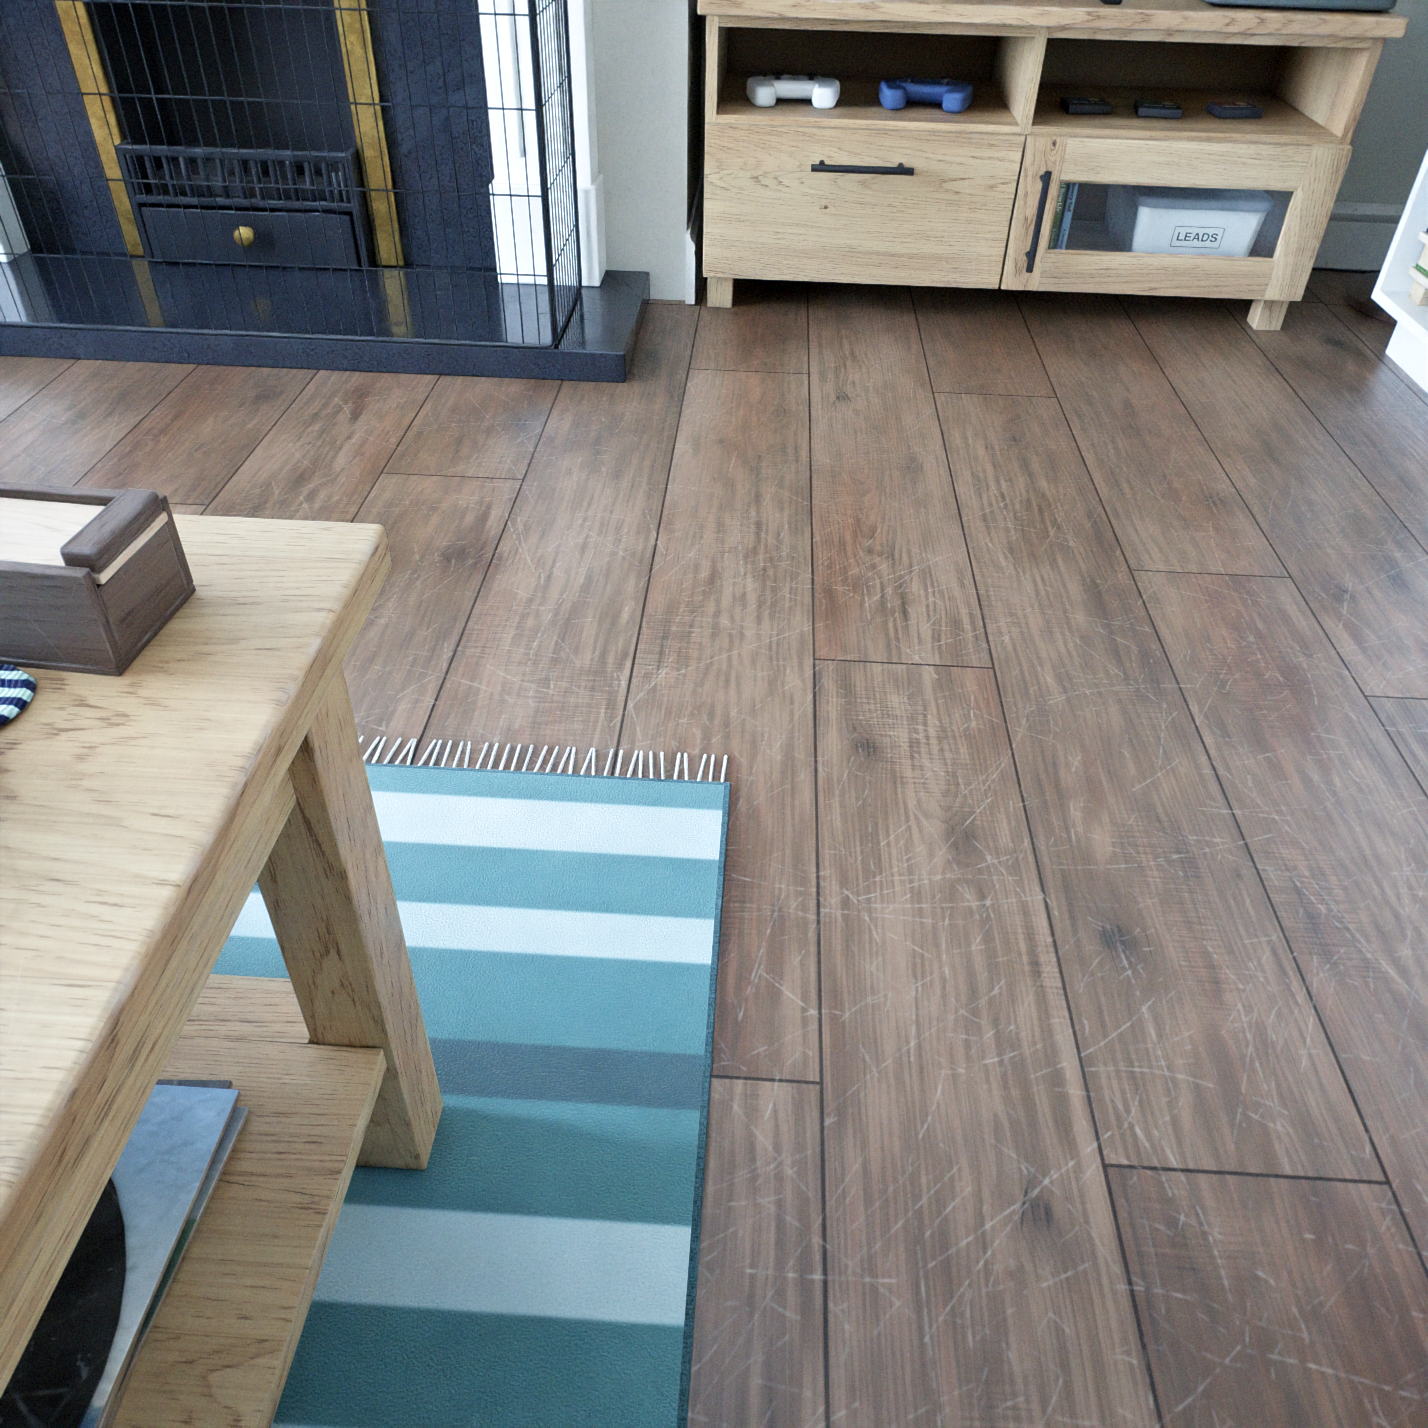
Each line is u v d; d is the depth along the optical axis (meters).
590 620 1.275
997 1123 0.804
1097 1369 0.680
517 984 0.881
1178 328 2.012
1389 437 1.685
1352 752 1.126
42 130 1.931
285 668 0.445
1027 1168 0.779
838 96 1.921
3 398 1.689
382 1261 0.715
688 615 1.287
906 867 0.993
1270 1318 0.705
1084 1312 0.706
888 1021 0.869
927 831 1.028
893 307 2.063
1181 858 1.009
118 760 0.402
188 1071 0.658
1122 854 1.011
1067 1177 0.774
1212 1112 0.815
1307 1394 0.672
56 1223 0.368
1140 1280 0.721
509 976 0.887
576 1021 0.856
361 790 0.594
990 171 1.852
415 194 1.962
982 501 1.507
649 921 0.932
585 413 1.691
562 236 1.767
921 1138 0.794
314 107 2.026
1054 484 1.549
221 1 1.931
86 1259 0.556
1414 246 1.821
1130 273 1.940
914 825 1.034
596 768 1.084
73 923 0.345
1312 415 1.740
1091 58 2.066
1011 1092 0.824
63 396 1.699
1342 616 1.313
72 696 0.429
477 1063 0.826
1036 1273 0.724
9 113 1.917
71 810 0.382
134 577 0.441
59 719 0.419
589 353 1.749
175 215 1.957
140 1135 0.609
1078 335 1.976
